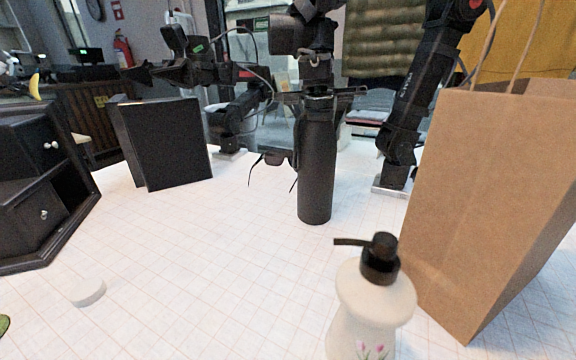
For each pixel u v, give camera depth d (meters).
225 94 2.505
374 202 0.527
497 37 1.040
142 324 0.293
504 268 0.210
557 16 0.937
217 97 2.568
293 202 0.534
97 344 0.274
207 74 0.602
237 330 0.285
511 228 0.200
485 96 0.197
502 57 1.060
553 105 0.163
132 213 0.508
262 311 0.305
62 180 0.516
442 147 0.234
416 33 1.151
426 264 0.288
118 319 0.300
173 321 0.296
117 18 2.748
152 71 0.447
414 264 0.298
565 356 0.253
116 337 0.280
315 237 0.429
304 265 0.372
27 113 0.447
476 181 0.221
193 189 0.597
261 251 0.400
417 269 0.295
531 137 0.177
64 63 3.699
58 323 0.297
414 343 0.268
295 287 0.336
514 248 0.200
